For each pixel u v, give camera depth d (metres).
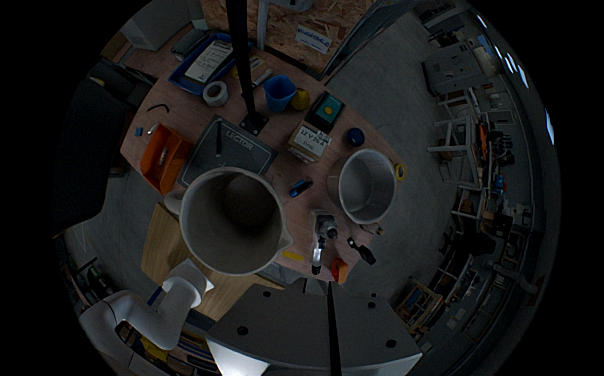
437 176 1.903
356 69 1.267
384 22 0.422
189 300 0.265
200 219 0.210
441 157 1.893
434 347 1.470
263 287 0.105
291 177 0.401
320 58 0.294
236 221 0.370
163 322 0.142
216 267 0.174
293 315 0.076
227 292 0.400
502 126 1.453
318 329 0.064
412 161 1.664
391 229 1.721
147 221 0.956
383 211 0.386
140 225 0.926
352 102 1.324
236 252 0.237
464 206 2.073
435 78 1.311
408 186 1.699
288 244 0.192
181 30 0.203
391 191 0.390
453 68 0.868
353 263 0.506
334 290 0.142
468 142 1.006
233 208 0.366
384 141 0.461
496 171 1.854
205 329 0.888
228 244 0.251
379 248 1.716
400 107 1.498
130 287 0.864
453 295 1.806
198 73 0.256
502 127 1.463
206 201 0.235
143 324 0.093
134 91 0.583
